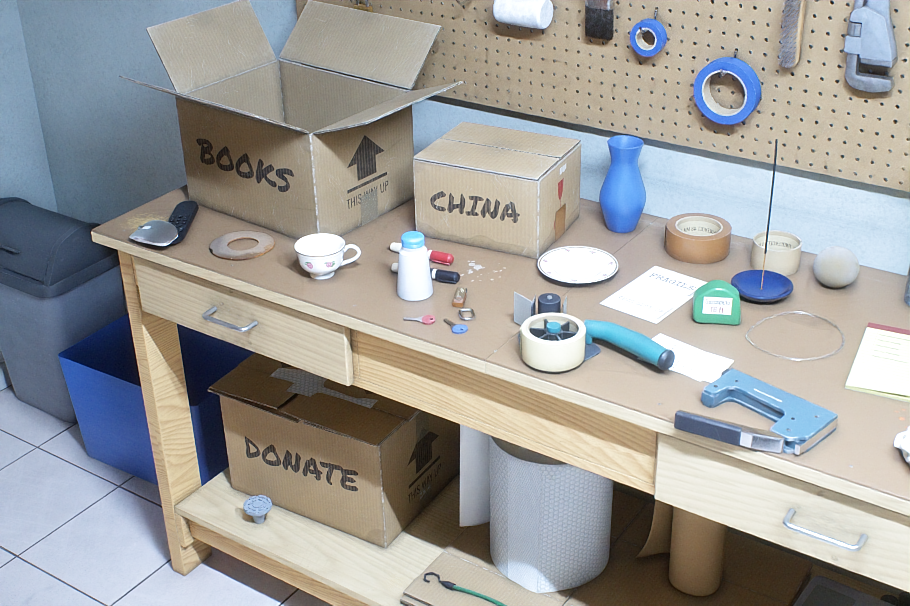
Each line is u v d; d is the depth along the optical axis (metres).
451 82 2.442
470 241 2.219
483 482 2.459
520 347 1.864
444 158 2.183
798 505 1.668
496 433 1.972
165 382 2.511
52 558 2.794
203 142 2.322
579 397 1.798
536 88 2.332
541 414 1.897
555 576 2.313
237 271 2.156
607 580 2.358
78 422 3.082
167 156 3.079
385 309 2.022
